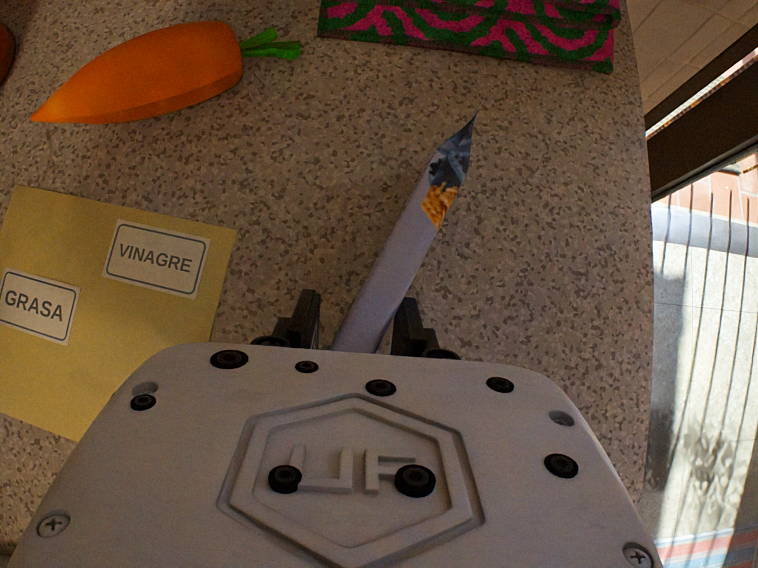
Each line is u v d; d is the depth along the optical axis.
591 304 0.227
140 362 0.203
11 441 0.192
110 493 0.057
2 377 0.195
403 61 0.238
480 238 0.227
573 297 0.227
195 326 0.208
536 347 0.222
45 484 0.191
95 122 0.197
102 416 0.074
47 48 0.223
